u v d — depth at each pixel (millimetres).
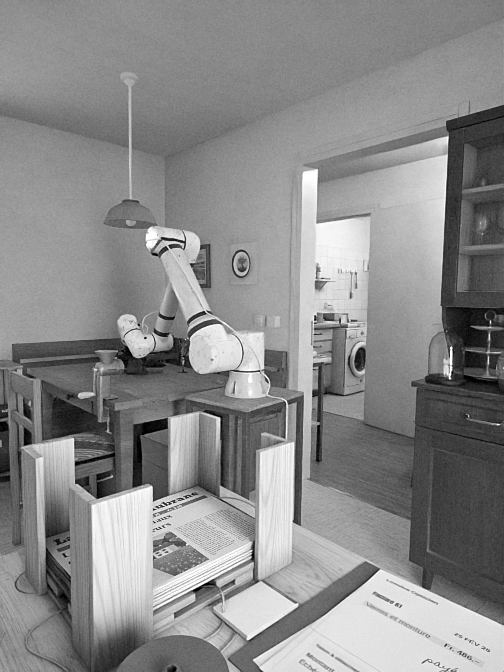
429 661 569
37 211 3217
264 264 3049
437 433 1742
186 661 456
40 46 2182
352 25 1981
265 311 3062
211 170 3423
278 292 2964
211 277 3483
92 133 3342
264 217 3028
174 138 3424
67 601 668
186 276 1915
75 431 3060
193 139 3440
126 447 2005
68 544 726
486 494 1620
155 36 2085
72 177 3368
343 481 2957
